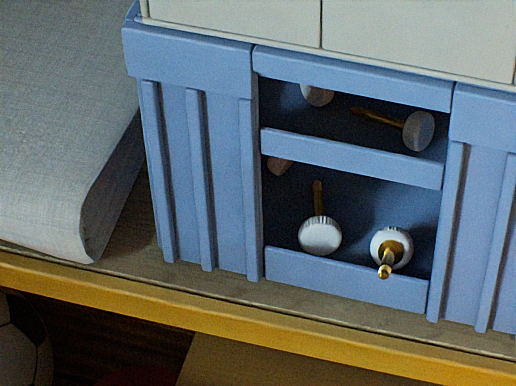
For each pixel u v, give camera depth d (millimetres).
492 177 571
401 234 668
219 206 646
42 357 1426
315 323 673
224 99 585
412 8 508
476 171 571
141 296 689
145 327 1553
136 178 744
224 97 584
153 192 658
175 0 543
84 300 705
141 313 699
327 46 538
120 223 721
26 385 1398
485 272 616
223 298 687
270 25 538
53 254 683
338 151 589
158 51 565
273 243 694
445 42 517
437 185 586
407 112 759
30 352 1406
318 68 544
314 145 590
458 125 544
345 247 691
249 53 550
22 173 675
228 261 679
